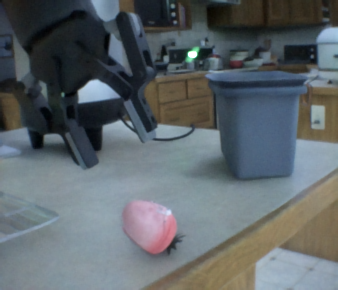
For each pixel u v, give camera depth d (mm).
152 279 328
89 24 332
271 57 4831
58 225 449
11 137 1018
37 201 531
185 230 421
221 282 369
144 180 600
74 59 334
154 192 545
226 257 370
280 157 558
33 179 634
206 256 361
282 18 4698
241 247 387
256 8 4713
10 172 682
